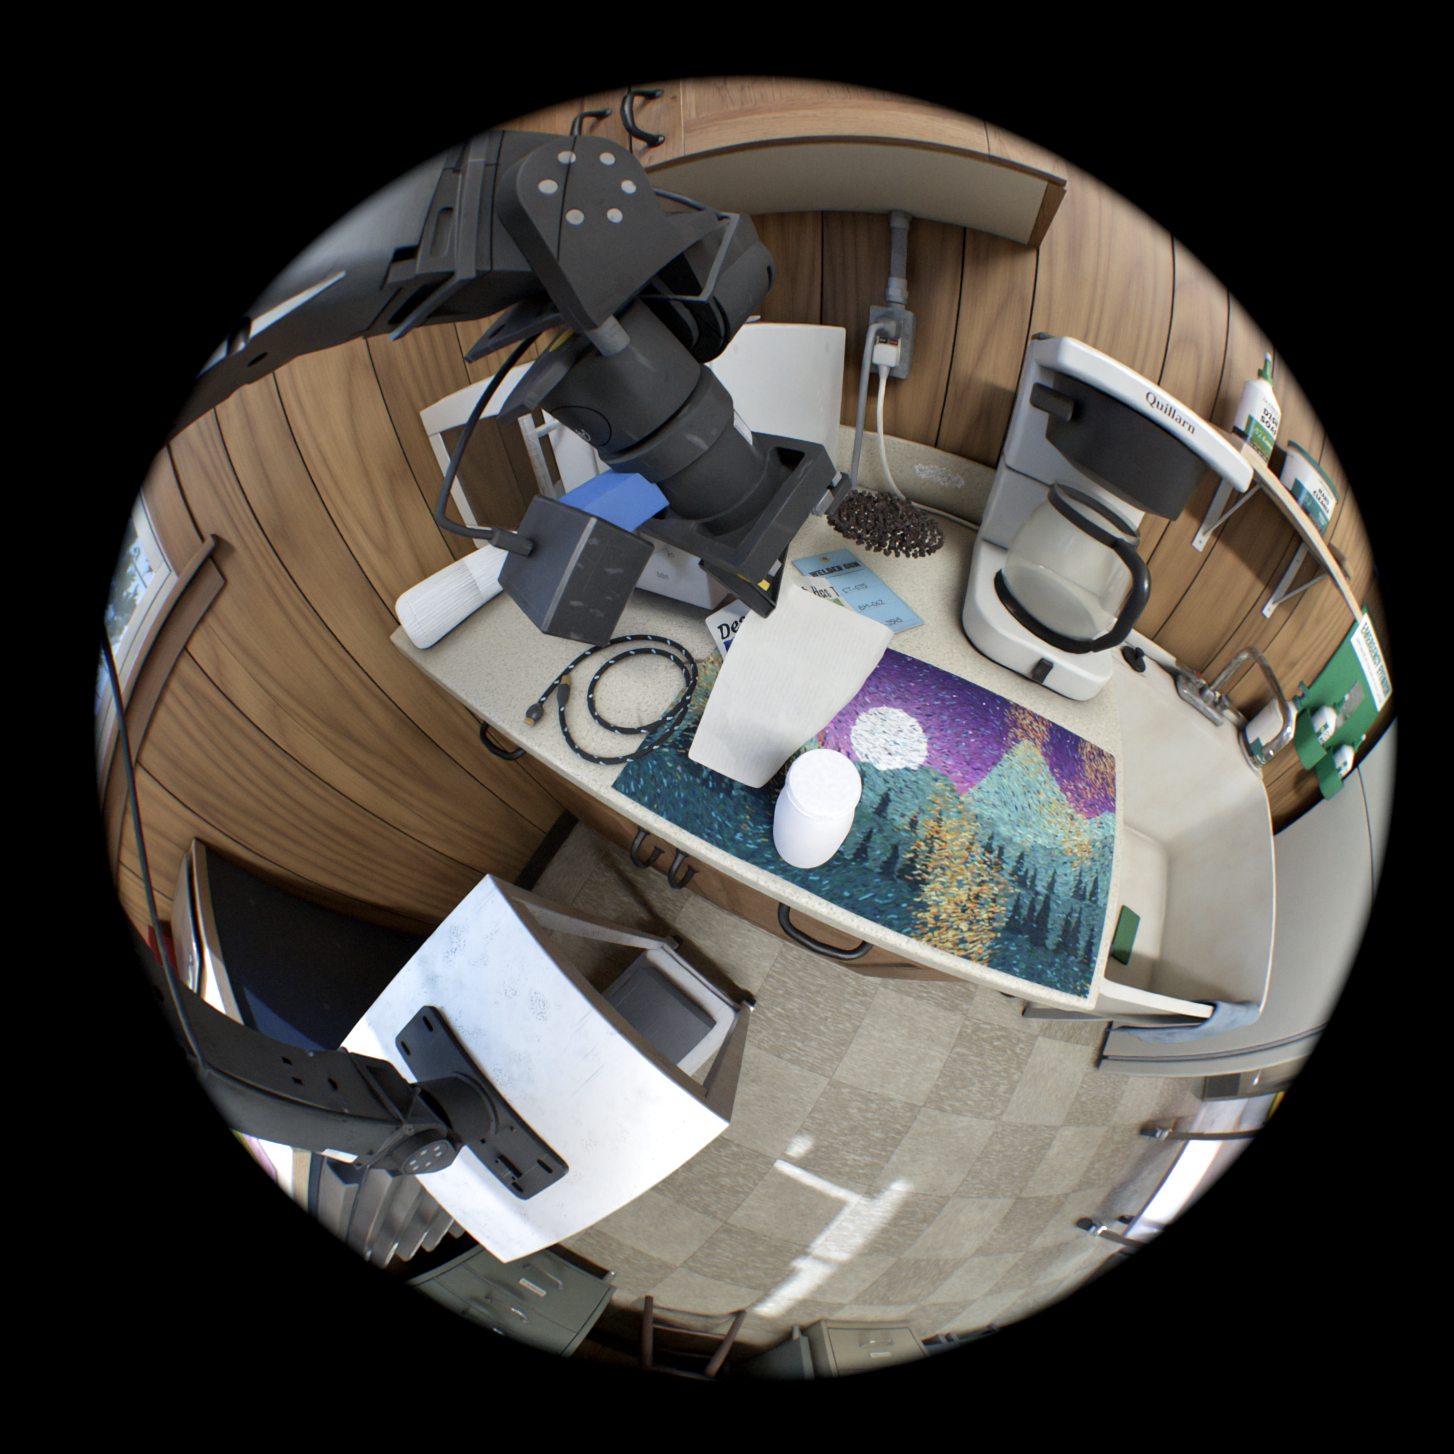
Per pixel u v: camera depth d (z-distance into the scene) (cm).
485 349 6.9
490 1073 19.8
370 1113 6.4
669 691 34.8
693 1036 64.3
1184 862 49.6
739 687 27.7
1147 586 18.8
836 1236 45.7
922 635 37.9
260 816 29.1
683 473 14.2
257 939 18.8
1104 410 13.8
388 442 32.0
